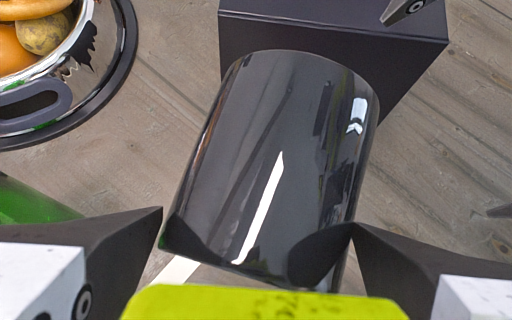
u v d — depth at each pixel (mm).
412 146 370
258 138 119
